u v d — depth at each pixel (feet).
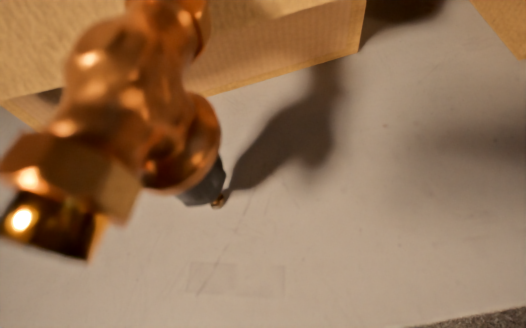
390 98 0.741
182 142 0.390
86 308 0.615
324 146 0.706
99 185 0.245
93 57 0.276
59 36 0.522
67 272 0.667
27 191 0.236
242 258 0.605
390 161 0.652
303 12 0.698
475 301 0.491
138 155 0.303
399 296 0.516
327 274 0.557
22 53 0.532
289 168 0.693
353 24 0.759
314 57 0.824
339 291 0.538
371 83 0.778
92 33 0.295
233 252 0.615
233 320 0.548
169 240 0.658
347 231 0.591
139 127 0.301
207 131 0.416
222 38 0.712
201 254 0.626
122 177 0.270
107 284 0.633
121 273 0.640
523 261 0.506
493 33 0.785
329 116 0.749
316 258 0.576
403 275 0.531
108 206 0.256
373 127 0.706
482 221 0.552
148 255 0.649
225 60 0.769
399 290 0.520
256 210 0.654
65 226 0.239
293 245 0.598
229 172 0.721
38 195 0.235
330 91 0.792
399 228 0.575
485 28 0.799
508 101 0.671
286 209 0.641
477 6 0.835
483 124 0.654
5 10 0.487
